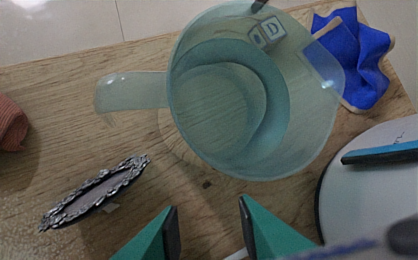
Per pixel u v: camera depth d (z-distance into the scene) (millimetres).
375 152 219
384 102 392
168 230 86
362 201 211
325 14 428
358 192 220
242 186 262
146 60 292
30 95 229
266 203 261
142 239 71
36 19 1006
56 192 199
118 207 212
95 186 202
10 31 941
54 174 205
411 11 735
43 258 169
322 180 283
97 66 268
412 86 759
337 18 378
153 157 246
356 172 239
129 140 245
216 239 227
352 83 383
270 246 59
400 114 392
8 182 186
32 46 952
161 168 244
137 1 1228
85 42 1045
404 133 240
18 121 202
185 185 243
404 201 176
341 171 259
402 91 418
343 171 256
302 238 61
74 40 1031
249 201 105
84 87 253
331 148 321
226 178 261
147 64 290
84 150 225
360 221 204
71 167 214
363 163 226
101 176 204
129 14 1182
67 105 238
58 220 138
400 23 770
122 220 208
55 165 209
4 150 197
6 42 916
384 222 183
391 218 179
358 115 362
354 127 350
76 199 187
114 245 195
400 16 767
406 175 189
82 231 191
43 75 242
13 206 179
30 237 173
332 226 231
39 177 199
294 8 418
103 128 242
